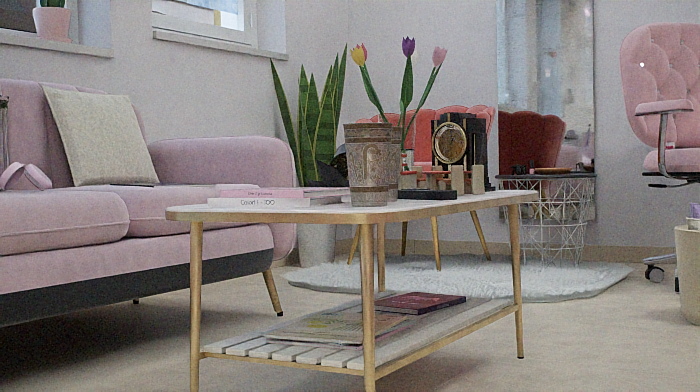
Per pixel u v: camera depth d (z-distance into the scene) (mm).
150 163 2843
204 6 3965
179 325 2665
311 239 4031
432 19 4478
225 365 2117
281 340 1649
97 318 2820
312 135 4035
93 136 2663
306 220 1421
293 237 2763
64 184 2708
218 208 1540
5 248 1828
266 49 4258
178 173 2919
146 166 2811
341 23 4670
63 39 3015
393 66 4604
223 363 2139
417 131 4129
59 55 2974
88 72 3090
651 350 2182
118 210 2110
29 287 1864
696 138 3352
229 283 3594
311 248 4037
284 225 2738
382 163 1477
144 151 2828
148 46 3359
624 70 3293
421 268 3715
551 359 2107
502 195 1857
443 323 1818
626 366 2021
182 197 2322
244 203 1585
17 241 1847
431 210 1520
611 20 4022
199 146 2877
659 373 1949
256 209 1478
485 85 4349
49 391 1904
